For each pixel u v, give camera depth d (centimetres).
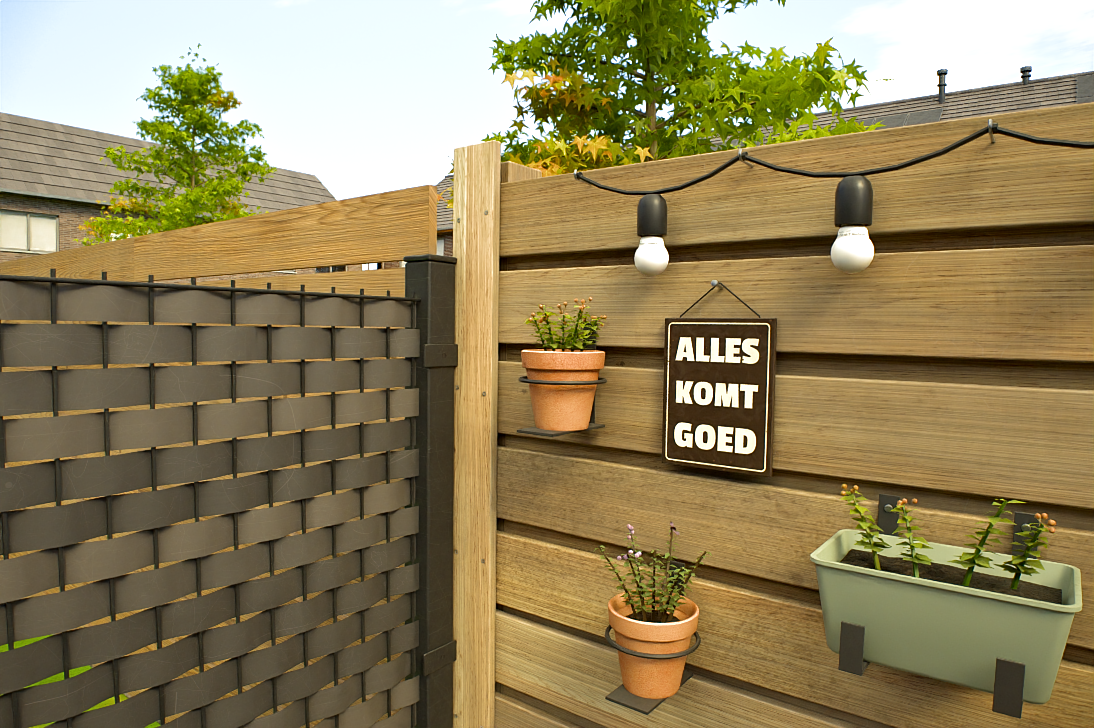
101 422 75.5
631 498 97.8
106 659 75.9
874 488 80.3
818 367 83.8
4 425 68.2
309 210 152.0
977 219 71.3
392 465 109.1
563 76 332.0
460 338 114.4
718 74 369.7
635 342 96.5
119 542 76.5
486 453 111.7
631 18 309.6
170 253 193.1
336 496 99.7
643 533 96.8
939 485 74.3
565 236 103.3
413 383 111.1
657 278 94.2
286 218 157.5
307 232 152.7
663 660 84.1
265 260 163.3
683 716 93.9
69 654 73.5
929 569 70.9
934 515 74.6
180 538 82.5
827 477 83.5
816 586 82.6
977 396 71.8
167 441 80.7
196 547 83.6
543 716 109.0
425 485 111.7
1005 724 70.8
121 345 76.7
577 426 93.1
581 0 295.0
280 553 93.8
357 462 102.7
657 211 88.7
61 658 72.9
